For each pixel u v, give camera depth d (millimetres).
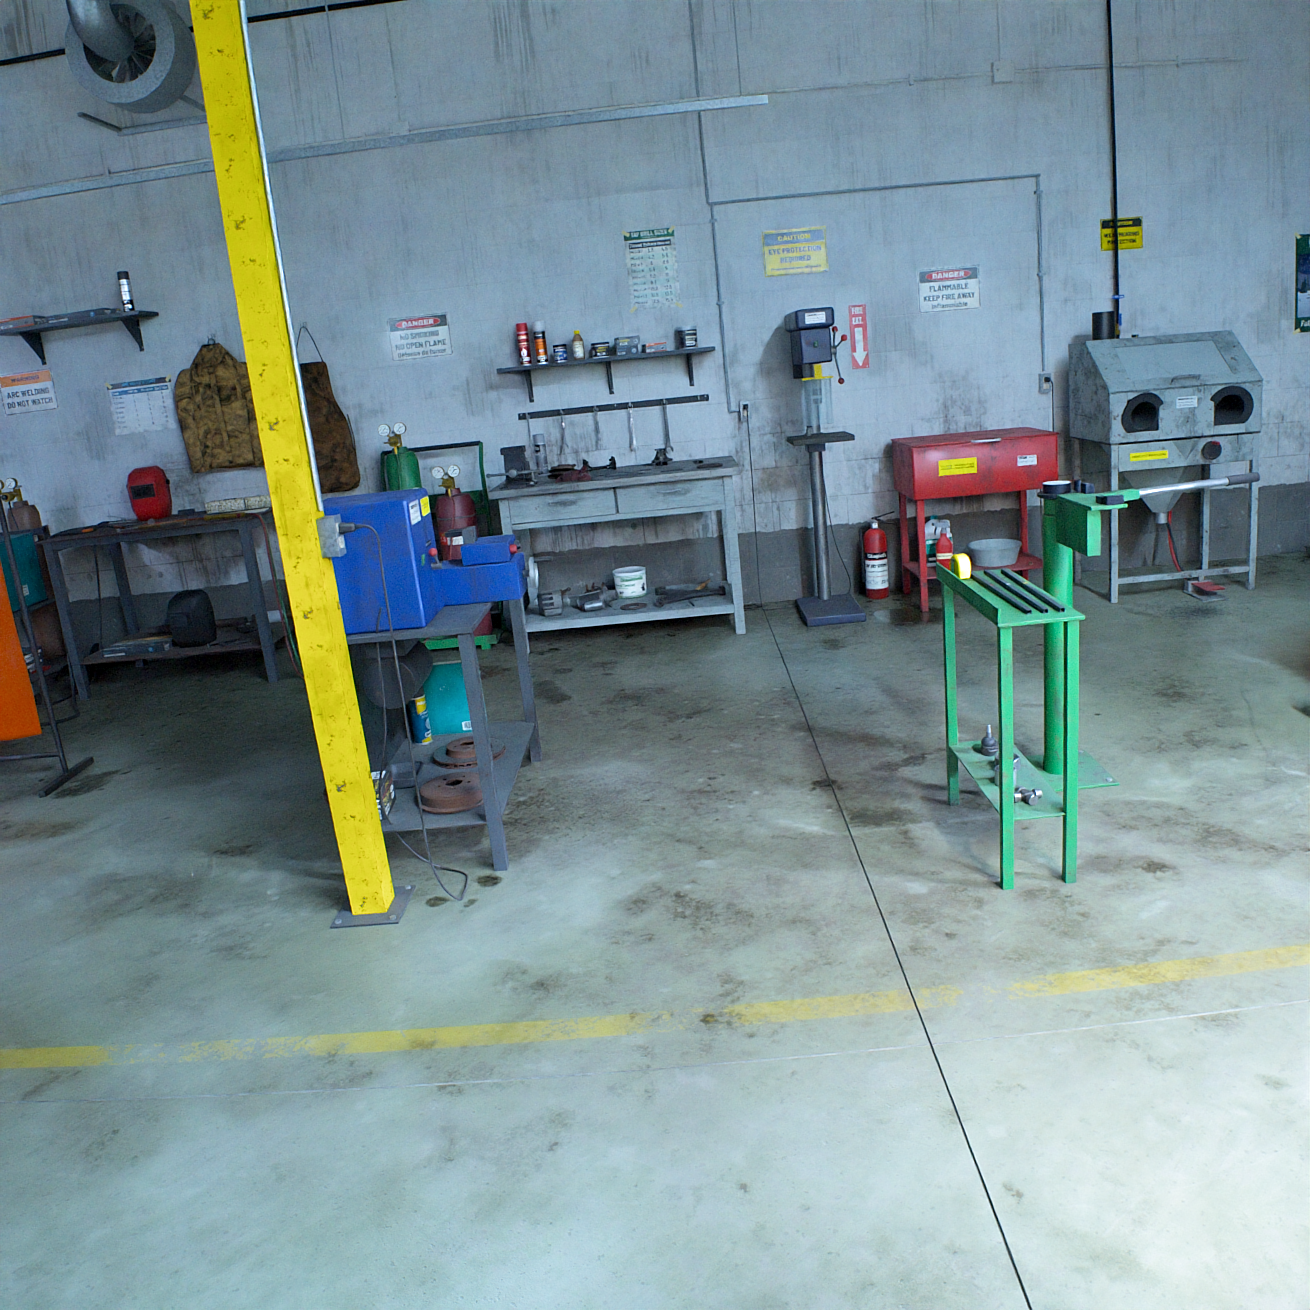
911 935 2614
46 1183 1986
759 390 5989
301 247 5792
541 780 3881
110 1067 2360
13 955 2915
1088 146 5638
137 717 5211
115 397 5999
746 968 2549
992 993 2341
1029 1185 1780
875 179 5694
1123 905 2635
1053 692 3369
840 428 6042
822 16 5480
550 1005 2475
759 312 5879
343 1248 1787
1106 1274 1578
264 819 3760
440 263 5815
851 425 6037
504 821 3551
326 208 5738
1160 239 5761
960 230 5760
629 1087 2157
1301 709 3776
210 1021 2522
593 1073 2215
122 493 6146
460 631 2988
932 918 2681
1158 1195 1718
